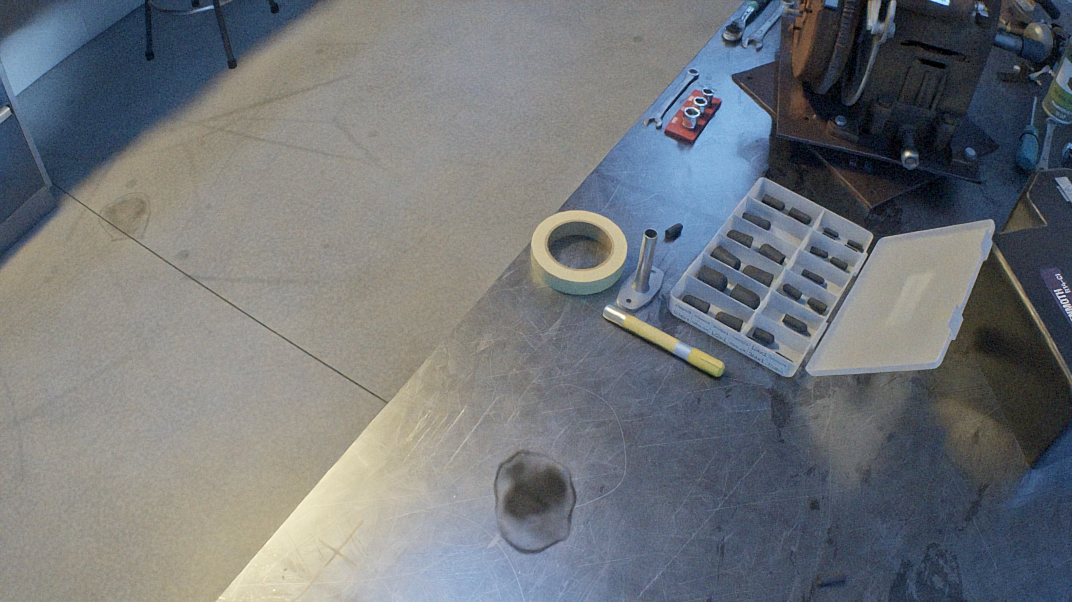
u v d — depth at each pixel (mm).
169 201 2351
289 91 2657
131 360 2015
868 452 893
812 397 936
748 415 921
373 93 2652
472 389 935
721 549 825
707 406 928
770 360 945
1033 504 847
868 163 1164
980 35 993
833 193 1138
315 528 829
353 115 2585
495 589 796
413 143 2509
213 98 2638
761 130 1213
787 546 826
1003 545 818
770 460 887
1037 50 1061
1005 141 1234
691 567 813
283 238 2271
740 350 966
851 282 1041
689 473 877
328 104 2617
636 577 806
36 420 1893
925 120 1120
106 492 1791
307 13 2936
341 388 1988
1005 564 804
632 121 2594
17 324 2068
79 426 1892
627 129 2570
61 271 2184
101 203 2345
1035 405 860
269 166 2442
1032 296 871
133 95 2655
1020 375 884
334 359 2037
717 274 1006
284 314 2115
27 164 2136
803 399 935
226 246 2250
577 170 2453
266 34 2856
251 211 2330
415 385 936
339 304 2139
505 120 2581
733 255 1032
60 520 1737
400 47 2806
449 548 821
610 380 946
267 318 2106
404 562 811
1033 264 901
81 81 2712
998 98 1305
